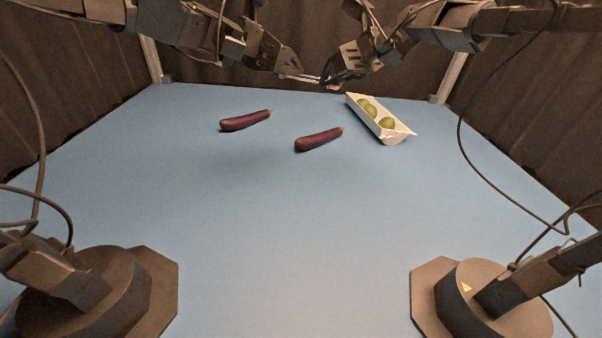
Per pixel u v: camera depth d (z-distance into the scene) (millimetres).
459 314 345
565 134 689
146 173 614
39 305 291
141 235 470
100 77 840
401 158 767
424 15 346
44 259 238
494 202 632
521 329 312
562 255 259
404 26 373
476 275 369
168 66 1127
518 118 811
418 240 514
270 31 1041
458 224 560
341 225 529
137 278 341
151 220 500
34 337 266
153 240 463
